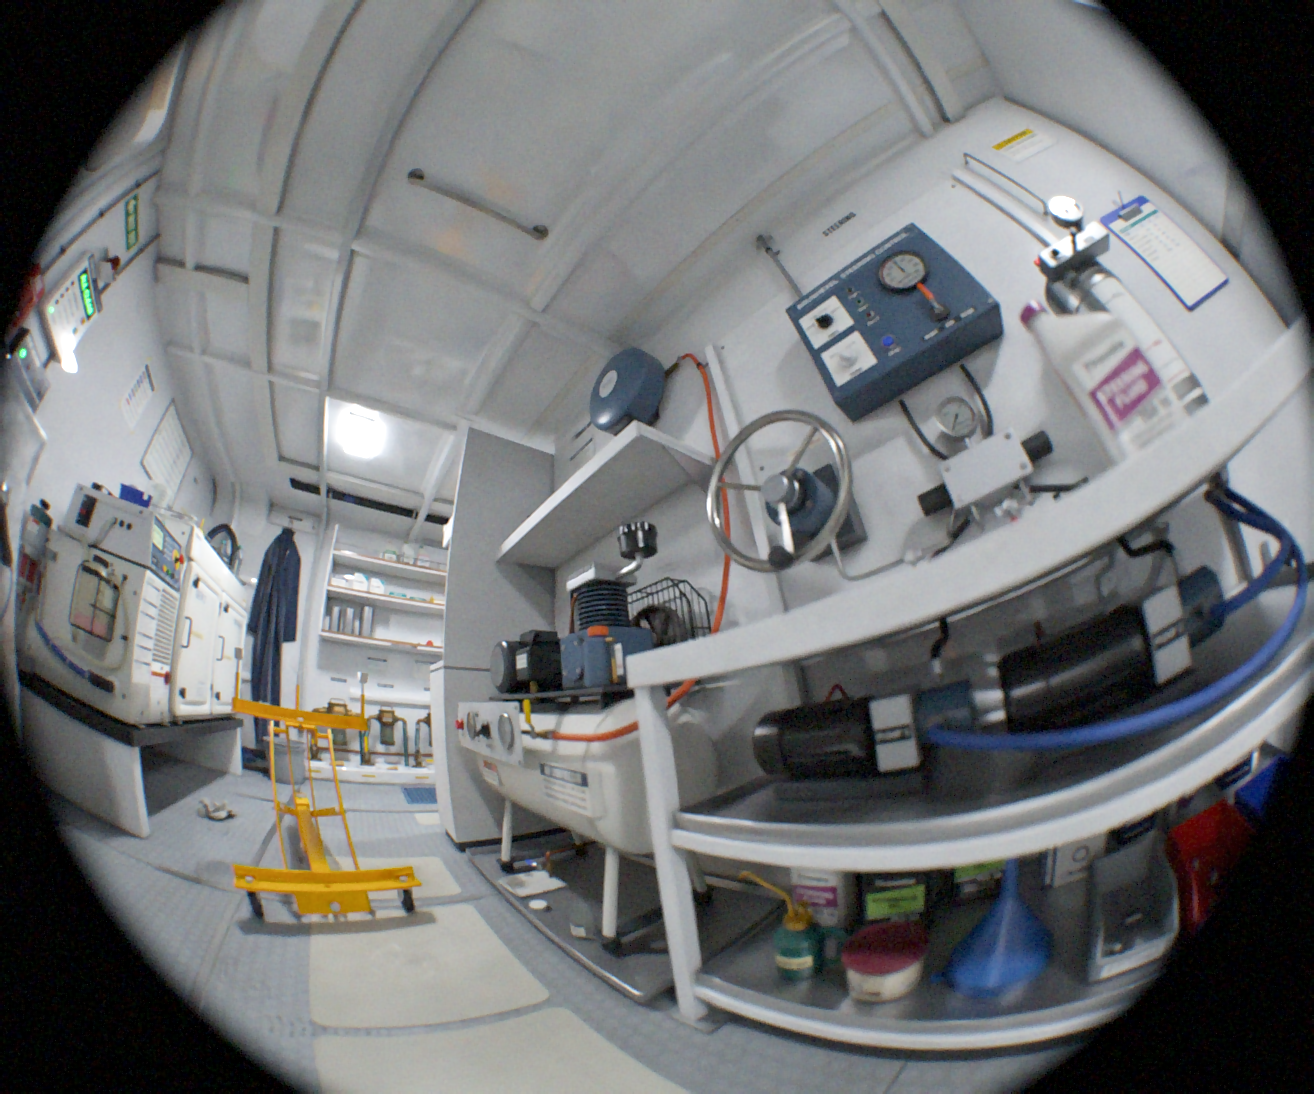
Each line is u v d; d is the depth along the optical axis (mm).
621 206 970
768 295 1092
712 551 1060
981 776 279
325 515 2216
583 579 961
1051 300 369
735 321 1185
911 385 678
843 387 713
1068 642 253
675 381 1361
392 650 2413
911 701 382
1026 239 456
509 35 400
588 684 729
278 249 708
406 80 409
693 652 442
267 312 884
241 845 395
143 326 433
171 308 563
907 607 276
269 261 706
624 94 641
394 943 336
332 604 2203
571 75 562
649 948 458
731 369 1125
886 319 651
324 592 2007
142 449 673
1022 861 280
